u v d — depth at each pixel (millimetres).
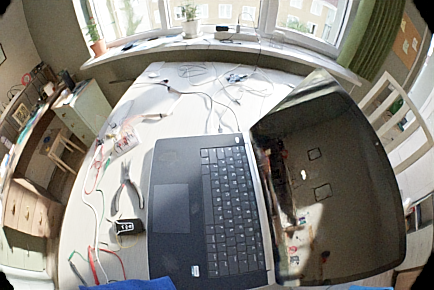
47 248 494
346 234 108
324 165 175
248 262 202
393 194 64
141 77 592
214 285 175
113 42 776
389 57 303
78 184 295
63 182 994
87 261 175
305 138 217
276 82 546
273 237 214
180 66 628
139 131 401
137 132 397
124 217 261
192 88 513
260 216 252
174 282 176
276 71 607
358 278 52
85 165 332
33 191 473
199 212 261
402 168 190
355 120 138
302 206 189
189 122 415
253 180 296
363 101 439
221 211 262
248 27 695
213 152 338
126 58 803
